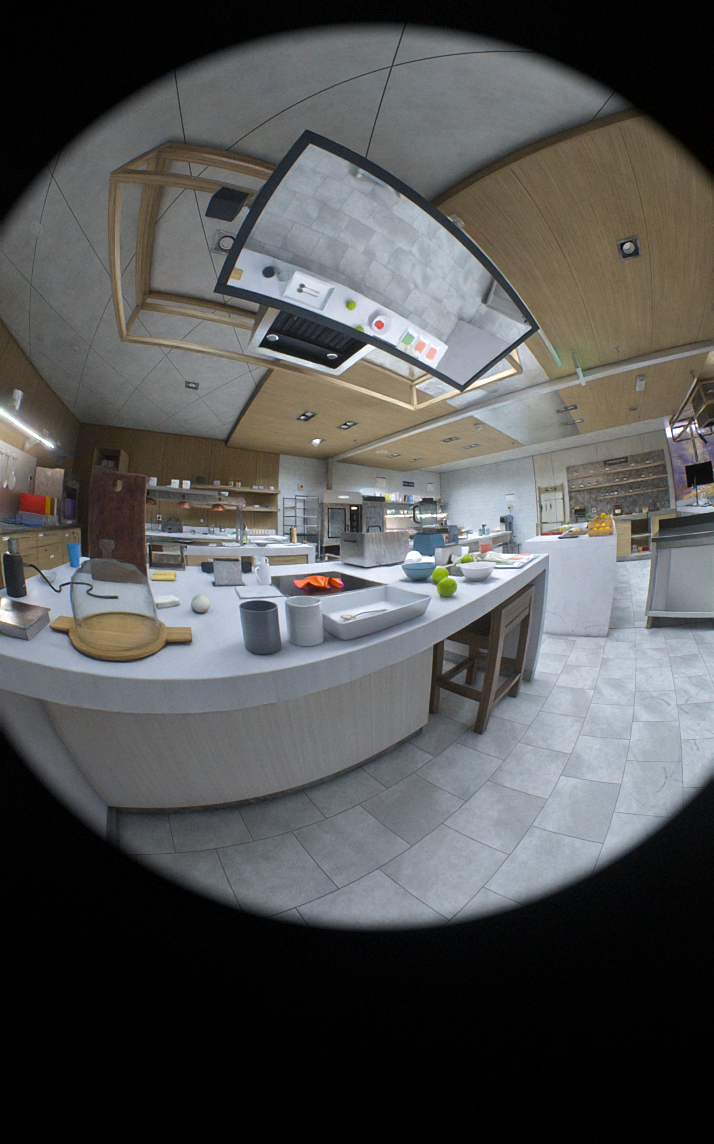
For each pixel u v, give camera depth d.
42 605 0.189
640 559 3.070
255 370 2.258
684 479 2.623
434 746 0.793
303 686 0.376
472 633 1.027
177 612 0.509
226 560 0.898
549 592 1.916
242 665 0.346
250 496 4.487
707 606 0.598
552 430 3.636
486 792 0.413
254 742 0.460
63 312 0.633
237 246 0.452
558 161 0.275
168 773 0.223
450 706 1.133
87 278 0.557
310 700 0.623
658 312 0.807
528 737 0.682
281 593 0.863
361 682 0.753
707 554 0.729
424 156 0.481
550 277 0.984
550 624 1.827
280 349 1.368
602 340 1.376
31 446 1.061
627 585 2.240
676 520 1.350
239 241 0.441
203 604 0.553
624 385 1.915
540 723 0.753
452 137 0.355
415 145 0.425
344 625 0.494
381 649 0.502
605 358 1.586
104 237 0.397
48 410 1.332
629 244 0.502
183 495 2.053
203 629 0.455
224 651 0.381
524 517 5.827
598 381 1.988
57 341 0.818
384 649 0.507
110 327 1.078
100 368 1.474
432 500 1.938
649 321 0.938
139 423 2.994
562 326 1.379
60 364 1.076
